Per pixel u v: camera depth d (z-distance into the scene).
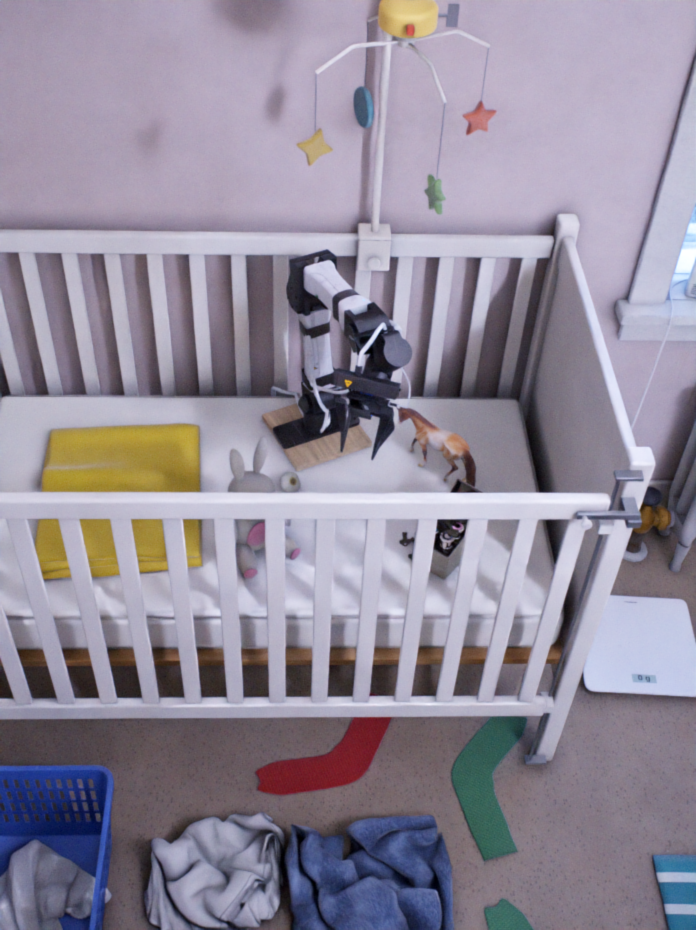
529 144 2.287
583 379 2.227
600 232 2.450
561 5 2.076
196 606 2.219
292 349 2.673
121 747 2.588
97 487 2.416
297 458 2.496
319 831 2.458
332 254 2.265
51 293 2.532
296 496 1.847
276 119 2.231
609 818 2.502
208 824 2.383
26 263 2.411
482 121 1.878
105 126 2.232
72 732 2.611
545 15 2.089
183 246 2.381
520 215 2.412
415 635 2.144
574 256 2.323
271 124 2.238
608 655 2.785
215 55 2.129
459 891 2.374
